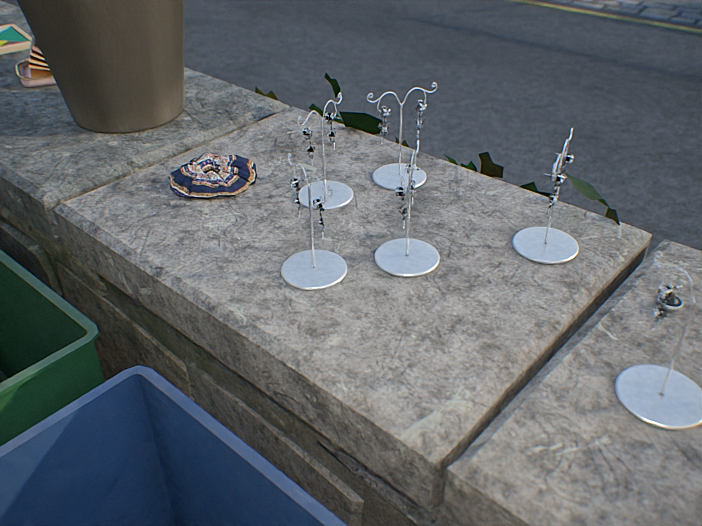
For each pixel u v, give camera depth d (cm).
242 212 80.4
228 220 79.1
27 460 65.3
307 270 69.8
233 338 65.5
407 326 63.2
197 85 115.0
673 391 55.3
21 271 87.0
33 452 65.5
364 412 55.5
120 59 93.0
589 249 73.1
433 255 71.7
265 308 65.6
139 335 88.0
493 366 58.8
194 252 73.9
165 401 69.8
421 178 85.9
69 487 70.6
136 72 94.9
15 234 104.8
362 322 63.7
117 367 100.3
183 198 83.6
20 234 104.3
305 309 65.3
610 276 70.3
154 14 92.2
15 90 114.4
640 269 70.7
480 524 51.1
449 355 60.0
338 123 101.4
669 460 50.3
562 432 52.4
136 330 87.9
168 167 90.6
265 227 77.6
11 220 103.4
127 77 94.8
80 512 73.0
